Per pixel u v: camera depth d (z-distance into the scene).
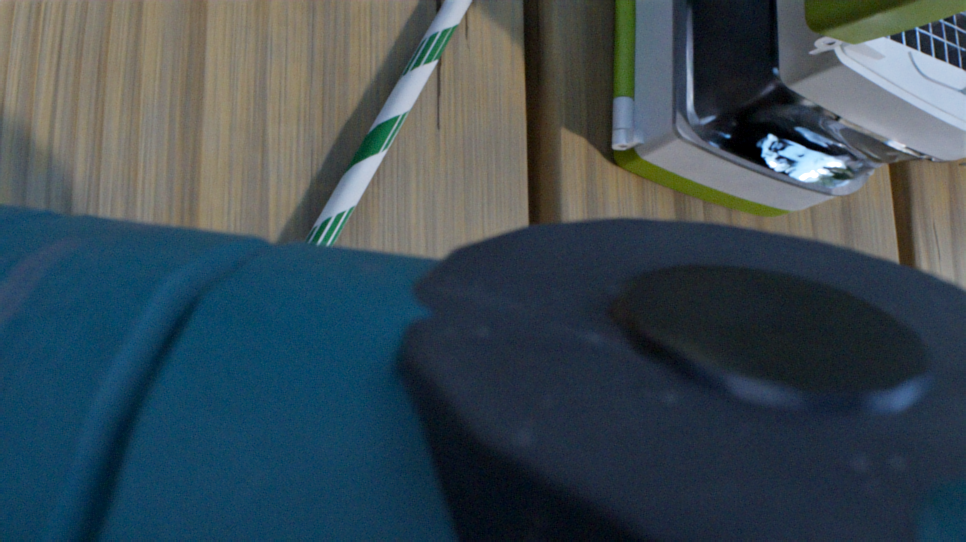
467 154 0.213
